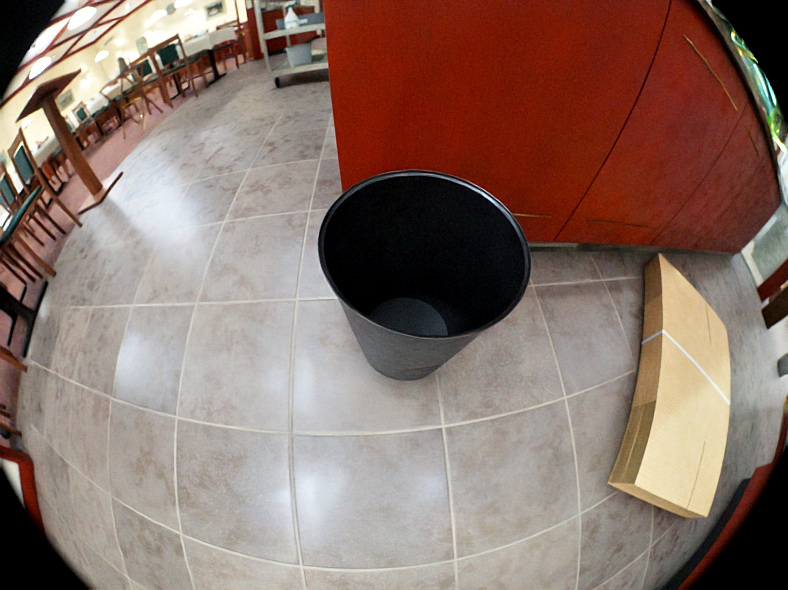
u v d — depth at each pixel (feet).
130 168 3.786
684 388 1.275
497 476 1.416
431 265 1.751
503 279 1.145
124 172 3.733
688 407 1.162
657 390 1.330
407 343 0.879
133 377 1.600
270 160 3.291
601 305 2.158
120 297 2.039
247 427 1.554
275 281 2.220
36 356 1.294
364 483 1.410
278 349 1.896
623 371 1.770
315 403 1.697
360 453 1.524
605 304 2.164
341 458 1.498
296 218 2.637
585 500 1.194
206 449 1.409
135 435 1.316
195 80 9.274
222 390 1.680
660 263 2.089
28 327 1.393
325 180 2.990
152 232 2.580
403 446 1.558
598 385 1.726
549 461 1.435
